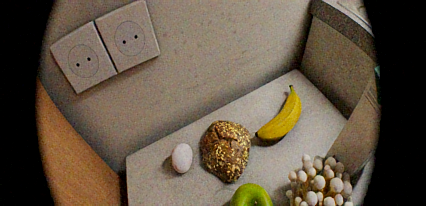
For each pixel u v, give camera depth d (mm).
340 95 377
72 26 208
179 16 274
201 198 299
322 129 345
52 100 246
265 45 399
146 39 263
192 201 298
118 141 366
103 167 335
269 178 303
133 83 305
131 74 293
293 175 241
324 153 313
